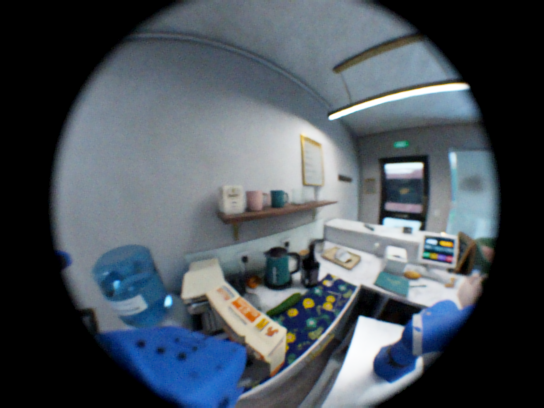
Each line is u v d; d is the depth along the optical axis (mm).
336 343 541
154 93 247
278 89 690
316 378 259
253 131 615
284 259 553
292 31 292
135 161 276
